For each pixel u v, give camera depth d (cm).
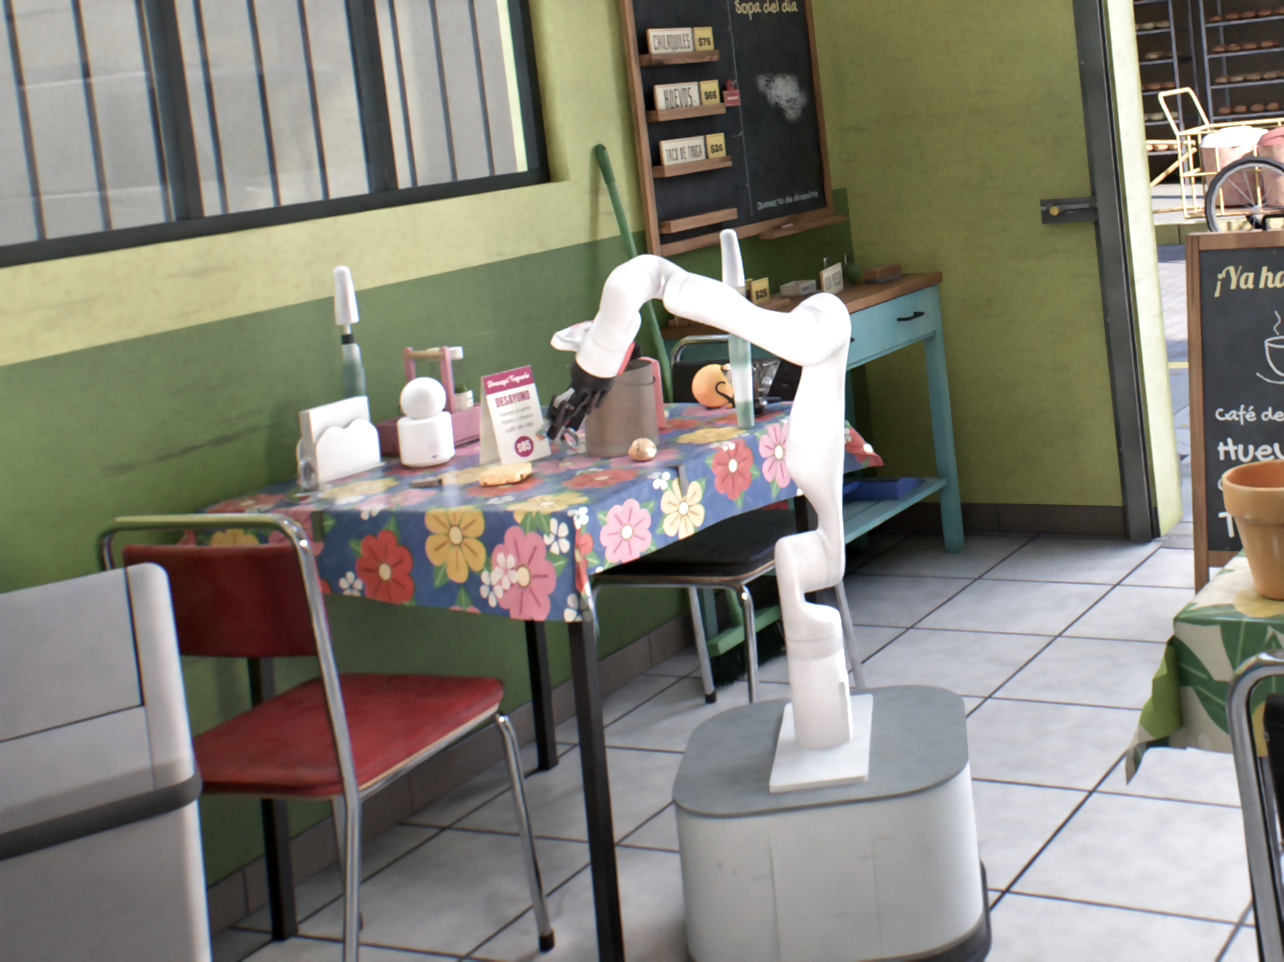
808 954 269.7
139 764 213.7
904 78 523.4
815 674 286.2
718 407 351.5
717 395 348.7
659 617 439.2
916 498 486.9
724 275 325.5
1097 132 490.5
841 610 383.9
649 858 328.3
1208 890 293.5
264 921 324.2
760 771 282.9
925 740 287.9
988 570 485.2
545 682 376.8
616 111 436.7
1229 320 432.3
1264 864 159.3
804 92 512.5
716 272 470.5
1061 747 357.6
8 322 293.4
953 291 522.9
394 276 367.2
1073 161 501.8
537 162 418.4
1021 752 357.1
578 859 331.7
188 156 332.0
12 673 216.9
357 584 295.0
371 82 373.7
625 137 439.2
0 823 207.3
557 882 323.4
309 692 298.7
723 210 464.1
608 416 313.7
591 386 288.5
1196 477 430.4
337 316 335.3
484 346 389.3
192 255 324.5
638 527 287.7
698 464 304.4
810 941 269.6
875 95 528.2
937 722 295.0
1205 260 437.0
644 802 353.8
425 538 287.8
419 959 301.8
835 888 269.2
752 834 268.6
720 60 474.6
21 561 293.1
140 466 312.6
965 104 515.3
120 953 212.9
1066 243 505.2
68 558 300.2
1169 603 441.1
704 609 448.0
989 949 278.6
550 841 341.2
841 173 533.7
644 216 441.3
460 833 350.4
